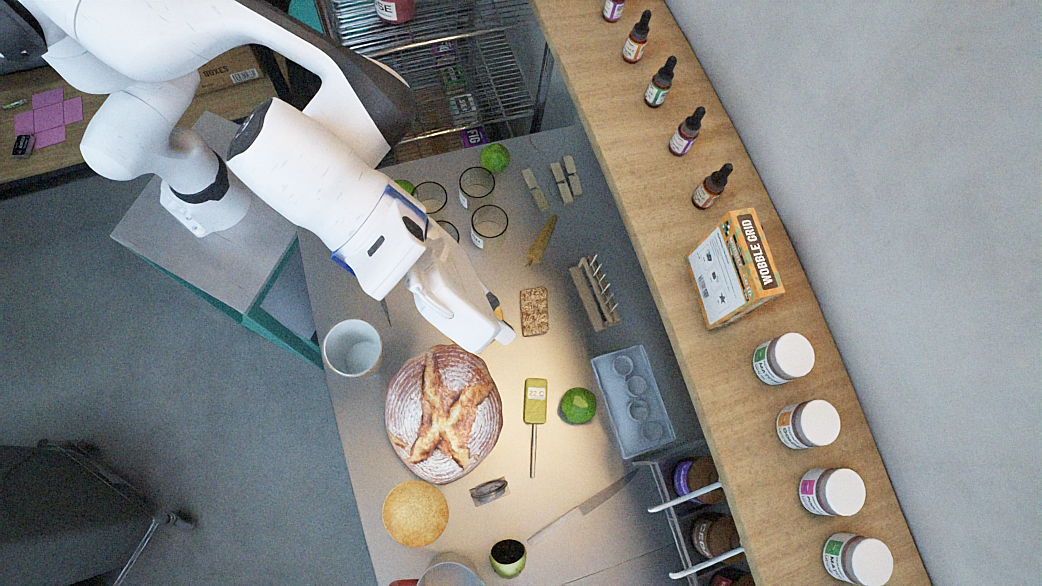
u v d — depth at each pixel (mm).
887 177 475
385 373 997
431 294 453
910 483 533
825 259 592
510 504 941
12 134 1789
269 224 1129
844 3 462
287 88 1851
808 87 542
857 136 497
